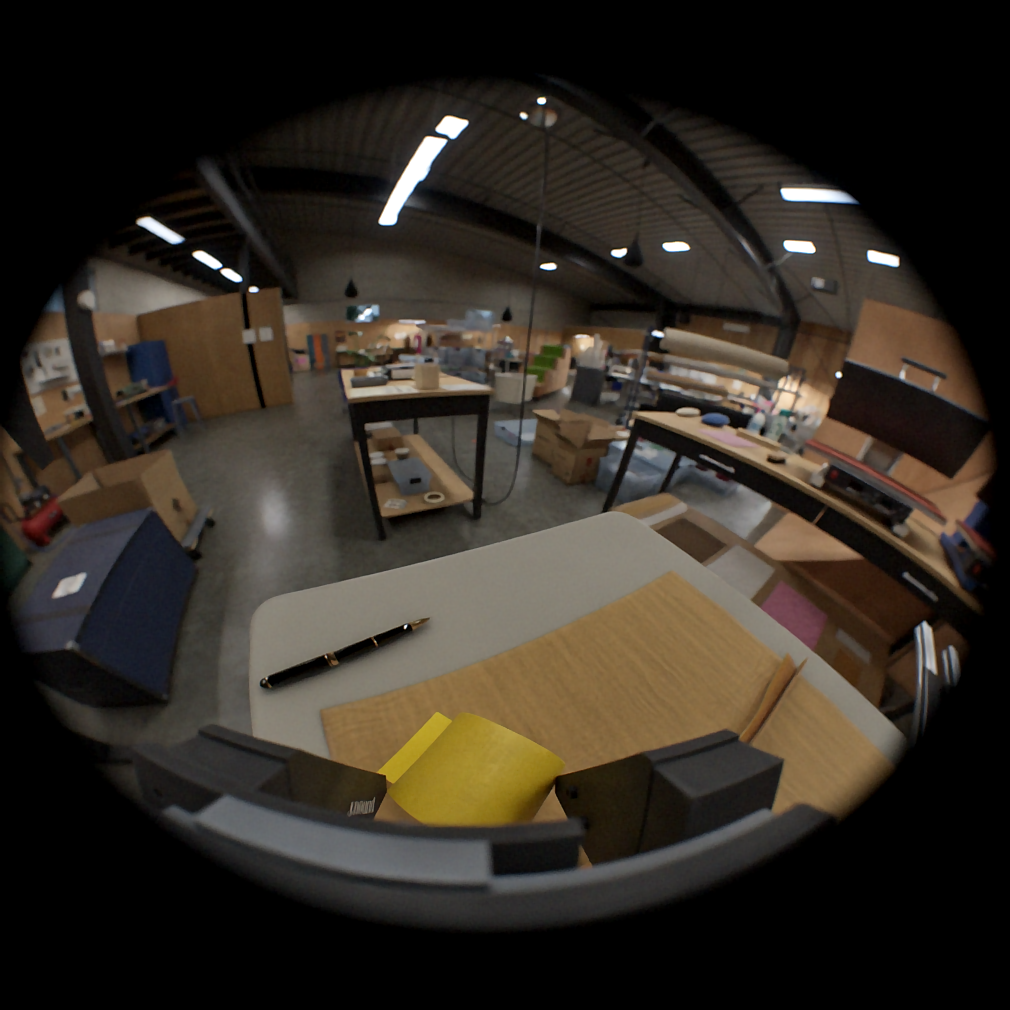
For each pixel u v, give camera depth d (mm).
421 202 4809
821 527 724
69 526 1154
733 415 2904
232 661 809
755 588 1155
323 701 145
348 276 8810
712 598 244
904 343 814
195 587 1068
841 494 739
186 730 511
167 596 837
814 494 725
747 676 164
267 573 1243
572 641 204
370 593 232
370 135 2111
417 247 9064
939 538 478
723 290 7005
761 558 1368
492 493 2102
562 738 137
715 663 179
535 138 2318
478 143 2585
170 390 2864
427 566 268
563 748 132
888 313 814
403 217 6273
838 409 720
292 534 1526
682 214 3769
